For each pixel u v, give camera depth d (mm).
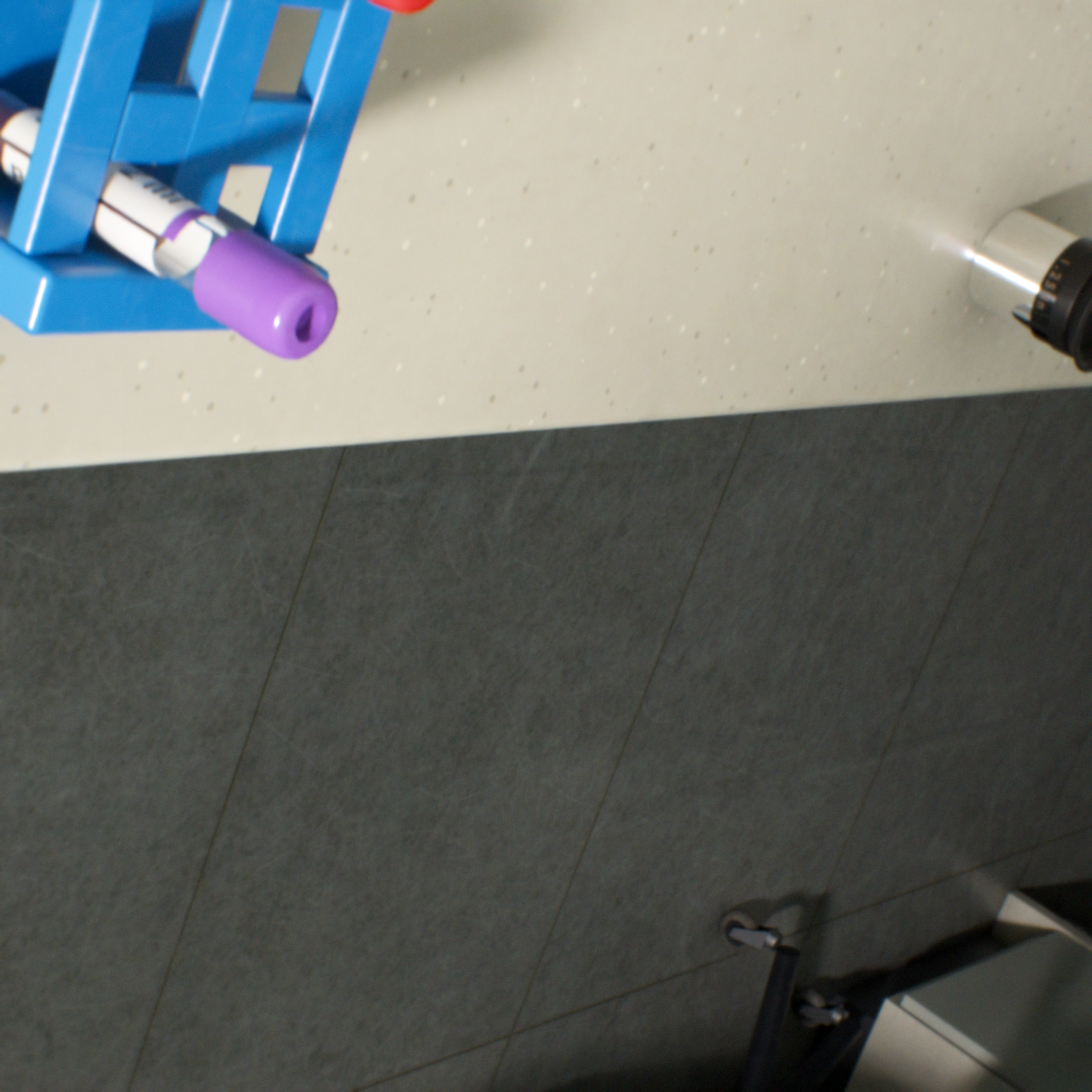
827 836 3308
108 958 2301
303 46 564
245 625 2220
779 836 3203
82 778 2156
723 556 2772
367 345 629
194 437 598
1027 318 829
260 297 448
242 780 2323
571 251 672
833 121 734
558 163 650
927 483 3045
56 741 2110
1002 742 3590
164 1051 2435
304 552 2233
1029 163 831
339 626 2321
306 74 499
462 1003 2813
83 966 2280
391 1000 2699
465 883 2697
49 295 461
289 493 2180
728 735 2976
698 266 719
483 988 2832
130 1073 2411
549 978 2934
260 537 2179
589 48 638
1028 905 3864
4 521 1946
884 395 833
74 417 566
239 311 451
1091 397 3269
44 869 2176
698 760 2950
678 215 700
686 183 696
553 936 2894
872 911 3533
